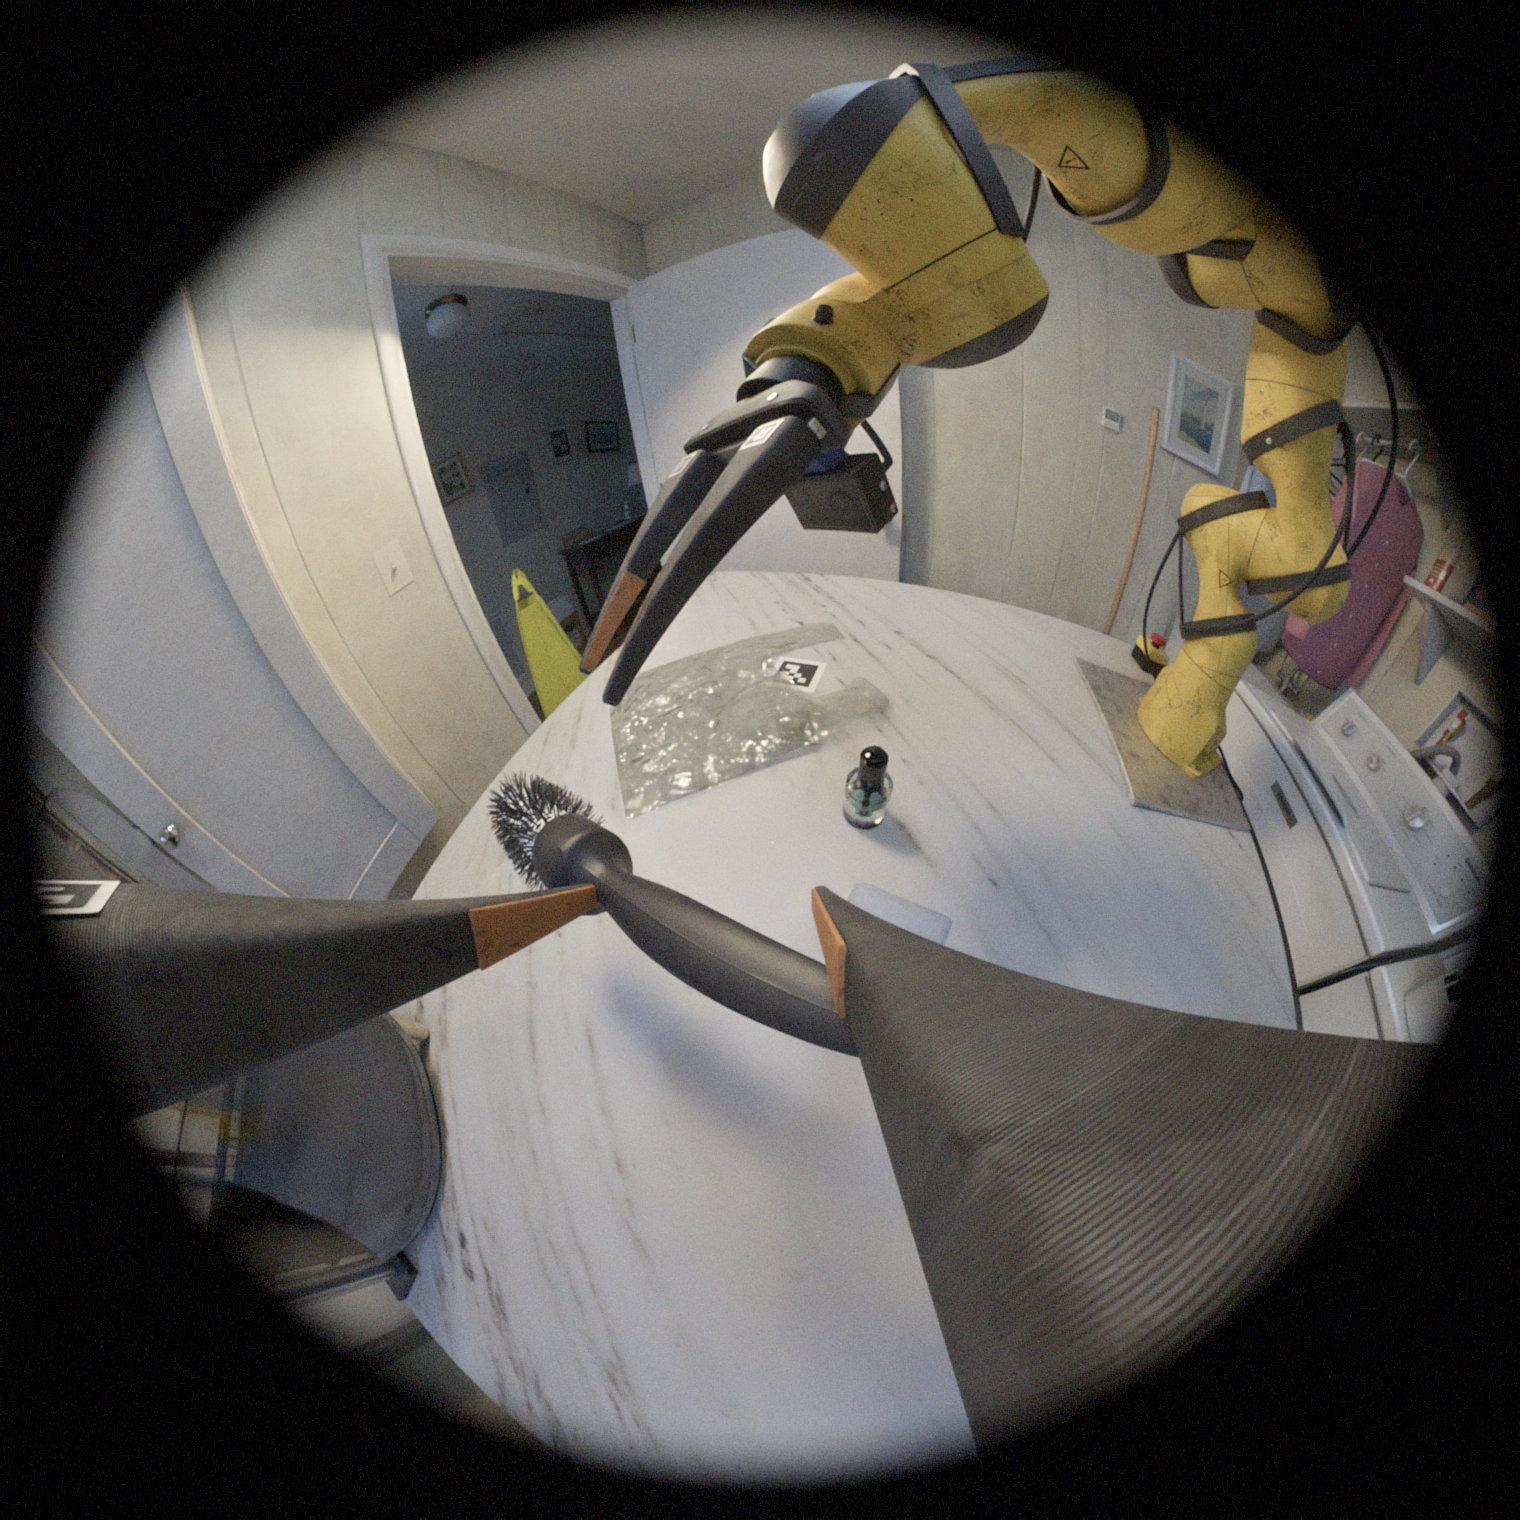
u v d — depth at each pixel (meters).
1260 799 0.199
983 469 0.773
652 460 1.060
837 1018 0.056
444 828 0.655
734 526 0.121
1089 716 0.371
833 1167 0.114
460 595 0.584
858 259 0.055
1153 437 0.269
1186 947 0.130
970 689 0.434
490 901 0.058
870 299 0.081
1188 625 0.210
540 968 0.235
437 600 0.535
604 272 0.335
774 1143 0.134
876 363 0.108
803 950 0.244
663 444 0.973
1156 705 0.297
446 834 0.661
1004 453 0.694
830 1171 0.112
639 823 0.345
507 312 0.467
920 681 0.455
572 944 0.254
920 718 0.406
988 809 0.306
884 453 0.187
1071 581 0.867
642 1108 0.153
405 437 0.268
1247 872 0.127
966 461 0.782
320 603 0.256
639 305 0.509
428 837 0.606
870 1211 0.080
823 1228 0.074
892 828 0.311
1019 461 0.686
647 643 0.134
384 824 0.375
